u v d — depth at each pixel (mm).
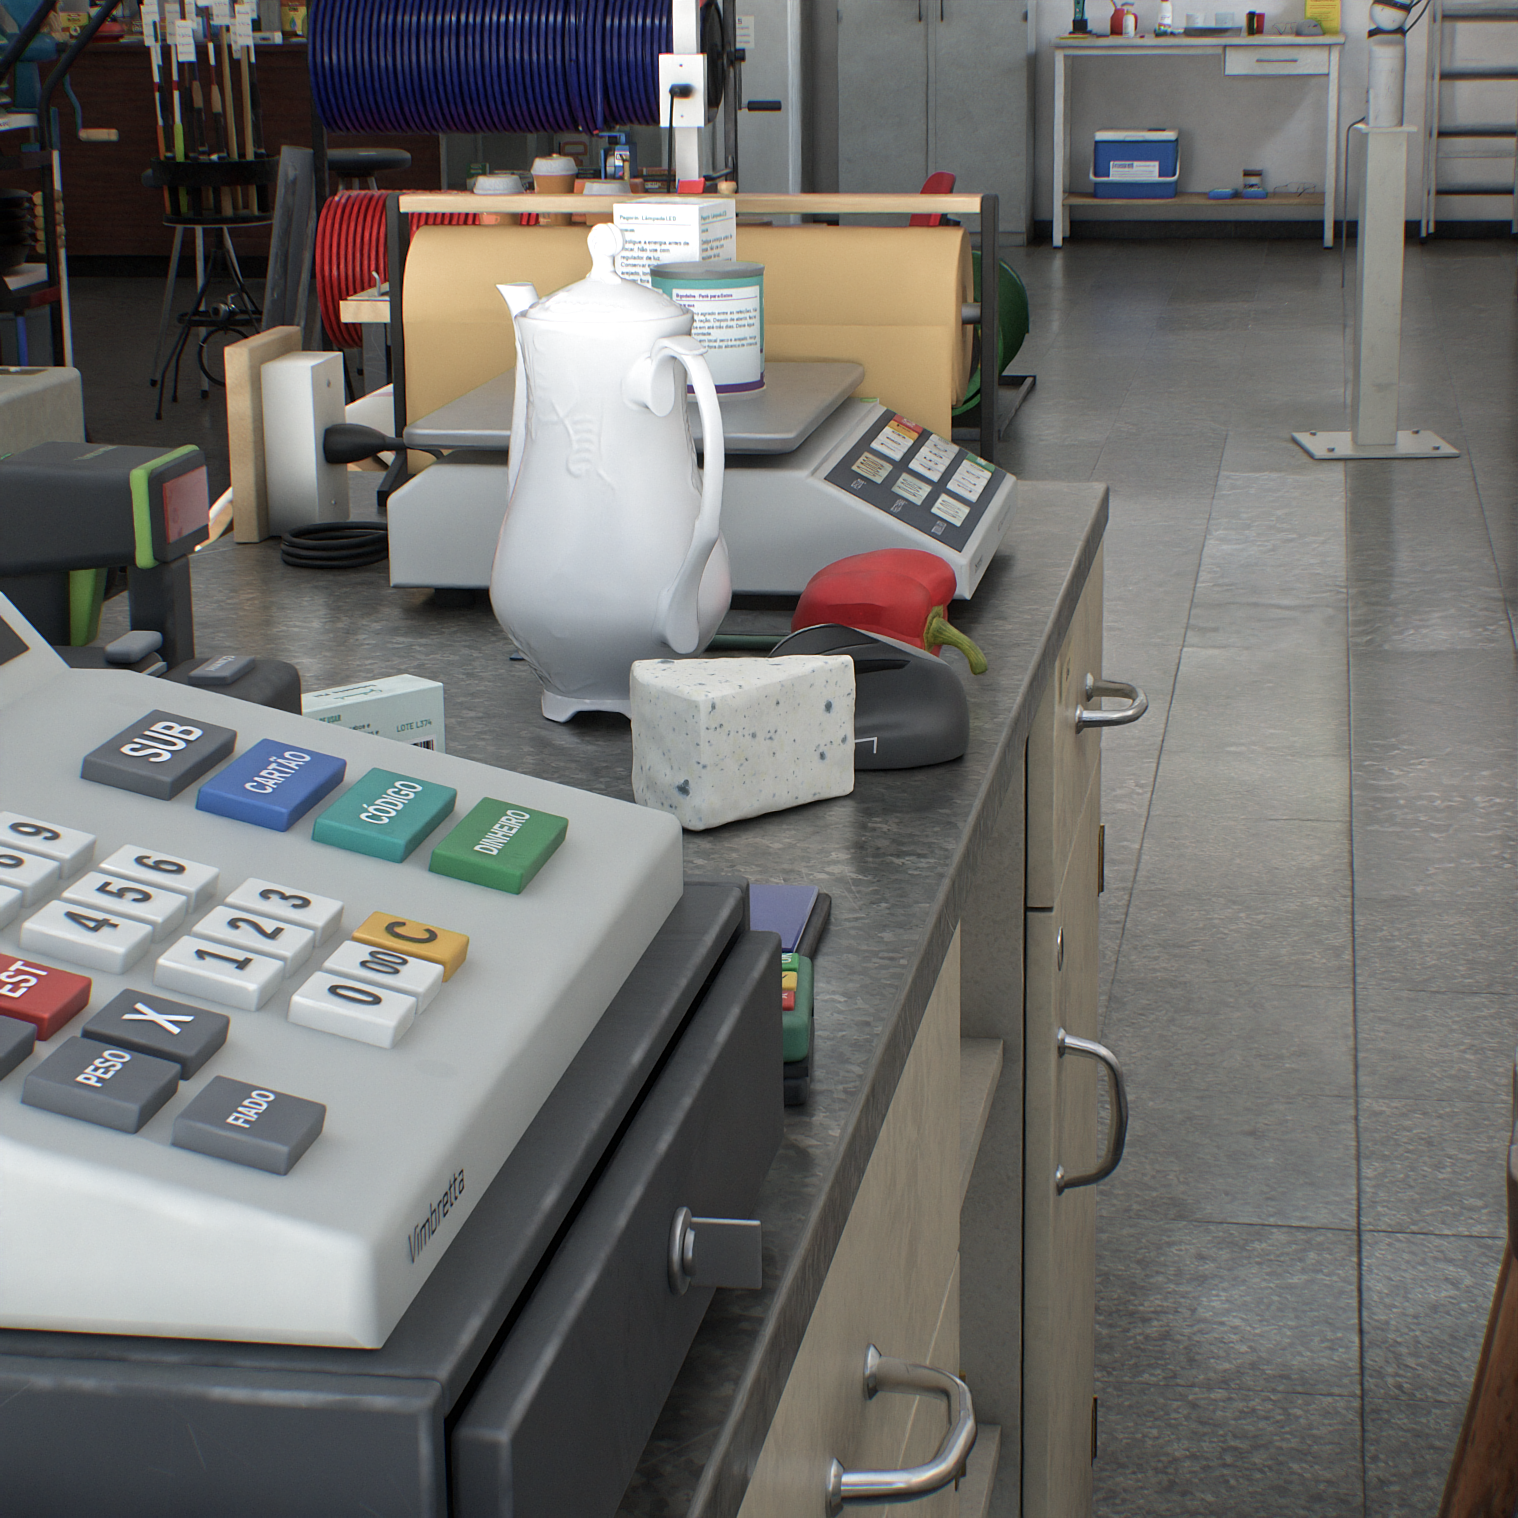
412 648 1948
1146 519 7705
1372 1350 3245
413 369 2398
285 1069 811
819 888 1456
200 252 9840
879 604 1795
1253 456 8576
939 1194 1483
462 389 2395
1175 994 4317
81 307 12256
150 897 881
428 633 1989
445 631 1994
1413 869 4867
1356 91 14090
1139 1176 3697
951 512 2079
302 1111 772
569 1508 792
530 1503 751
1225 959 4459
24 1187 738
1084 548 2247
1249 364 10319
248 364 2252
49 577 1387
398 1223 751
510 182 5071
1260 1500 2942
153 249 13182
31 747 999
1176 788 5334
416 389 2400
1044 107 14320
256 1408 719
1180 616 6638
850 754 1604
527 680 1862
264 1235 732
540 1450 760
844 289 2341
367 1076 818
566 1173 843
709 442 1668
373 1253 733
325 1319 733
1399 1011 4240
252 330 10077
